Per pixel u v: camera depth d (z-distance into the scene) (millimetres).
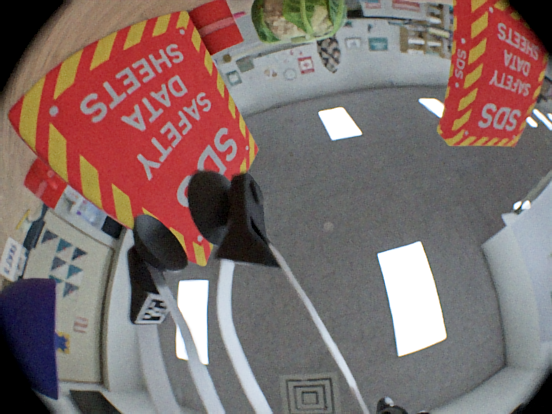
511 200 1342
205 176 73
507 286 829
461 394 583
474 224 1503
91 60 56
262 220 81
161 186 174
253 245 55
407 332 1261
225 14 151
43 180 119
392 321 1374
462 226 1566
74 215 1370
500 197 1458
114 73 85
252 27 572
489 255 1178
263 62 3201
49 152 52
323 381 1236
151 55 112
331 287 1766
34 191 105
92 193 99
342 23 190
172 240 102
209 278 2212
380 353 1247
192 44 154
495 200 1483
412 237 1754
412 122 2726
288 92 3943
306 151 2977
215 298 2036
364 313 1521
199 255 239
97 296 1497
